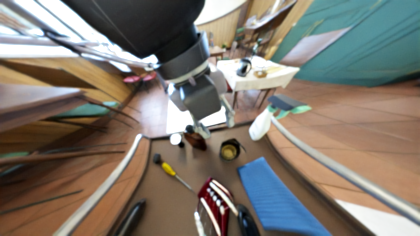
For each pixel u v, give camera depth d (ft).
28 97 3.279
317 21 6.259
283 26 8.973
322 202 1.015
